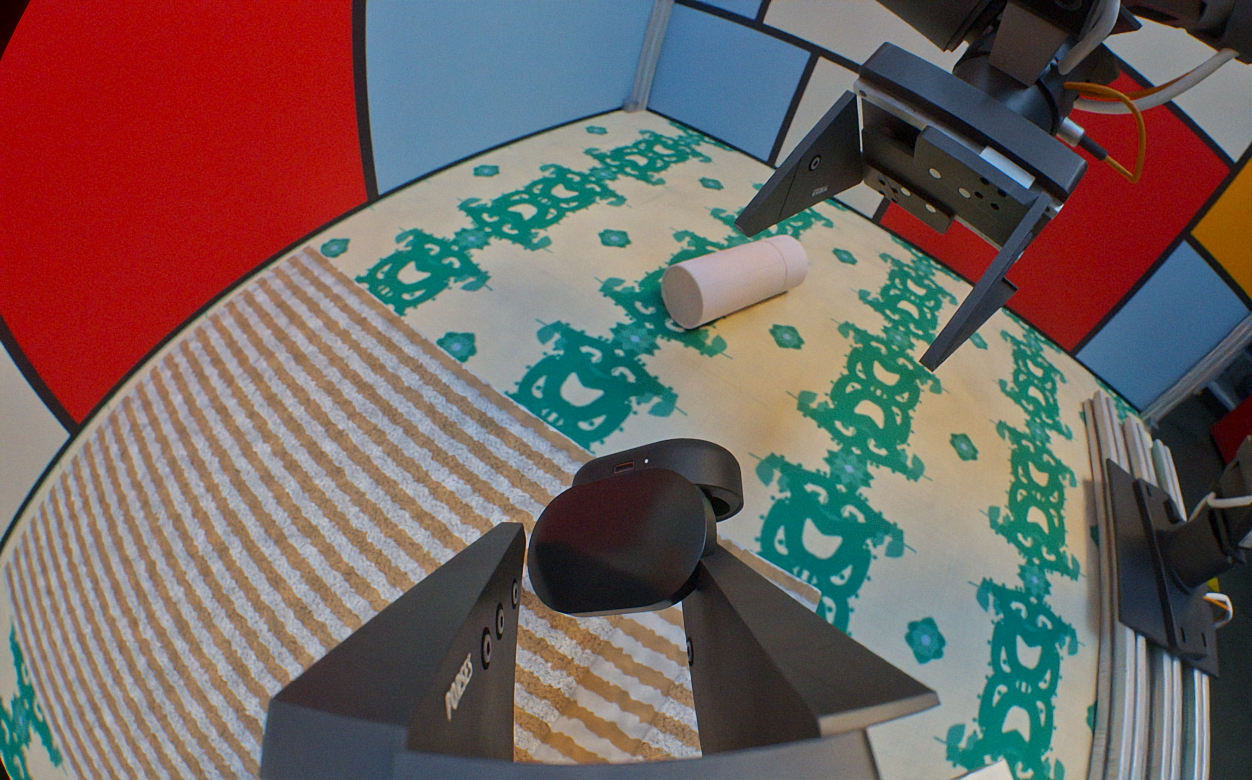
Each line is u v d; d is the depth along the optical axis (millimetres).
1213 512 324
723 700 86
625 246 400
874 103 175
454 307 296
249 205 202
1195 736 247
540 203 400
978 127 152
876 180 222
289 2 135
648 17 500
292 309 234
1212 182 372
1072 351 599
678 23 514
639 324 349
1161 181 407
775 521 289
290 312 232
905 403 401
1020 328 590
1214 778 1102
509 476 240
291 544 164
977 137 156
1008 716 252
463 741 51
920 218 227
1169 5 119
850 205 608
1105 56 165
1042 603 319
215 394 176
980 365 488
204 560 130
